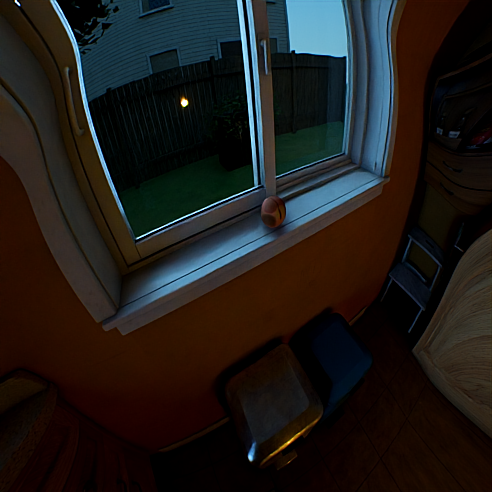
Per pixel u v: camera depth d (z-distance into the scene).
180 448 0.940
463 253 0.533
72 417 0.419
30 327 0.288
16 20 0.184
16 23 0.185
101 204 0.382
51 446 0.334
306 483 0.717
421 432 0.659
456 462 0.605
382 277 1.260
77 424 0.427
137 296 0.416
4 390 0.300
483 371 0.557
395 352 1.092
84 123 0.299
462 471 0.595
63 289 0.315
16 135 0.164
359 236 0.773
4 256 0.217
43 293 0.289
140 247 0.469
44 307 0.299
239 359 0.746
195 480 0.803
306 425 0.537
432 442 0.634
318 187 0.649
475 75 0.620
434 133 0.717
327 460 0.783
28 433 0.291
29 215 0.223
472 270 0.508
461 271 0.545
